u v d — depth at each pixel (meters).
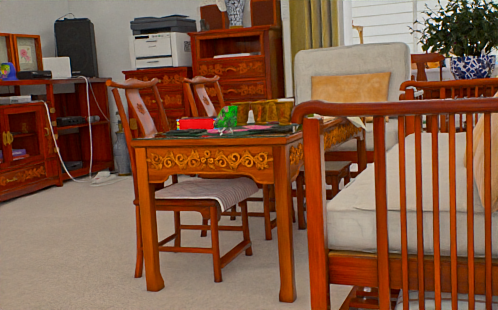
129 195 4.203
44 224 3.461
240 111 2.438
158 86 4.831
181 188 2.480
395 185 1.682
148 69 4.818
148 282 2.239
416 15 8.465
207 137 2.063
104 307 2.111
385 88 3.770
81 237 3.110
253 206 3.606
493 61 3.312
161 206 2.349
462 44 3.419
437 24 3.332
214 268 2.293
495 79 2.962
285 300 2.052
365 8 8.687
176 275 2.408
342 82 3.853
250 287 2.220
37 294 2.289
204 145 2.071
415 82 3.095
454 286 1.394
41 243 3.039
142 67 4.848
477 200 1.471
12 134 4.412
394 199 1.533
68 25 5.078
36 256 2.809
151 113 4.881
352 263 1.491
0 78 4.365
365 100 3.760
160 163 2.148
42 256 2.802
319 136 1.447
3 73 4.300
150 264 2.224
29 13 5.069
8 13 4.855
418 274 1.420
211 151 2.076
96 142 5.449
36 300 2.225
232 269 2.440
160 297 2.173
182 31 4.811
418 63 6.268
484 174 1.337
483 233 1.408
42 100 5.049
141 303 2.126
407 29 8.534
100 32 5.441
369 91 3.765
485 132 1.322
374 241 1.501
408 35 8.549
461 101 1.317
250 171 2.035
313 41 4.505
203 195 2.275
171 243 2.889
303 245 2.723
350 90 3.806
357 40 8.809
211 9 4.726
